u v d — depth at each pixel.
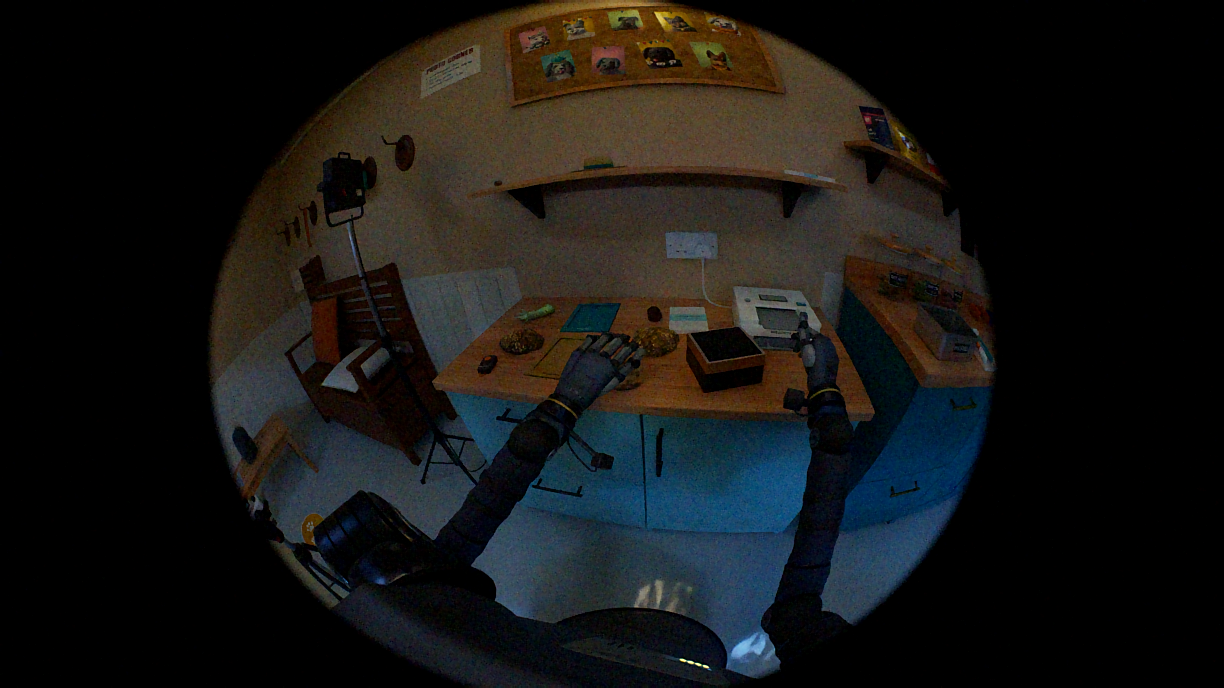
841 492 0.312
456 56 0.592
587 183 0.905
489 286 1.218
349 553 0.132
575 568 0.969
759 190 0.778
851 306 0.812
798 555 0.303
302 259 1.463
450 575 0.153
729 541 0.984
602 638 0.181
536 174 0.917
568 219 0.994
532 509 1.228
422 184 1.006
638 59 0.573
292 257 1.490
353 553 0.134
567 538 1.094
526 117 0.788
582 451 0.826
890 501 0.636
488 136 0.850
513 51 0.585
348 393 1.282
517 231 1.059
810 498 0.337
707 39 0.445
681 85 0.621
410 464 1.463
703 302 1.016
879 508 0.667
